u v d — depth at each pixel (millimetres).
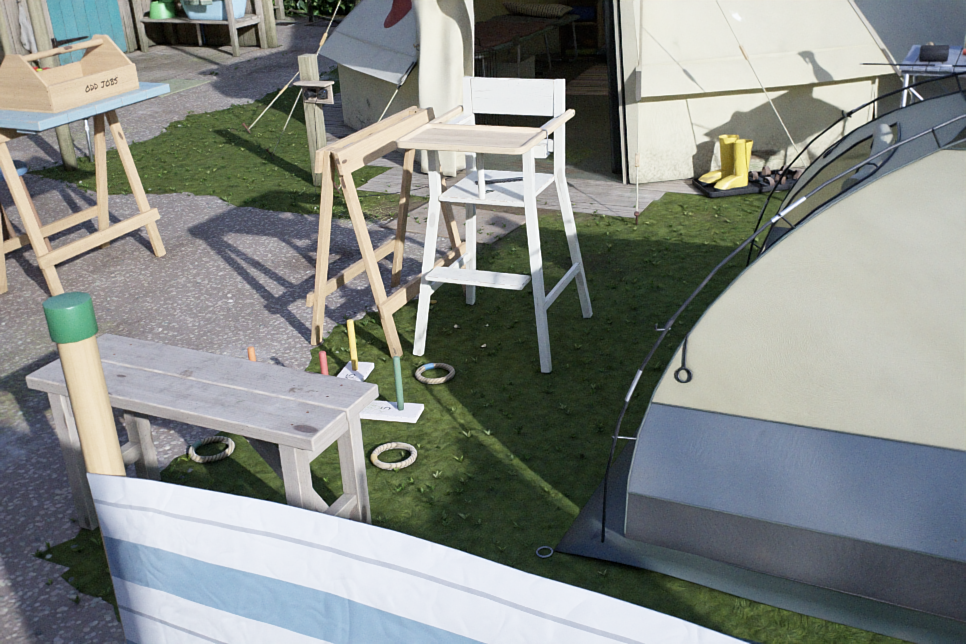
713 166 5353
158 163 6175
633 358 3536
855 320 2269
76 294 706
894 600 2343
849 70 5185
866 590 2365
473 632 643
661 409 2453
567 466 2940
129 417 2869
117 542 756
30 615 2474
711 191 5134
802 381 2317
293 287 4279
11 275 4567
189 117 7261
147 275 4487
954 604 2288
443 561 645
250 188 5582
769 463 2377
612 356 3557
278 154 6238
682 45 5160
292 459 2336
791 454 2353
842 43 5244
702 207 4951
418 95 5502
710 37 5201
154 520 735
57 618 2458
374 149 3551
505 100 3570
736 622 2326
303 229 4947
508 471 2910
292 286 4290
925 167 2302
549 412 3226
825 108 5334
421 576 655
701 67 5120
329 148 3429
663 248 4479
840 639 2264
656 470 2500
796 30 5259
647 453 2496
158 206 5393
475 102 3614
